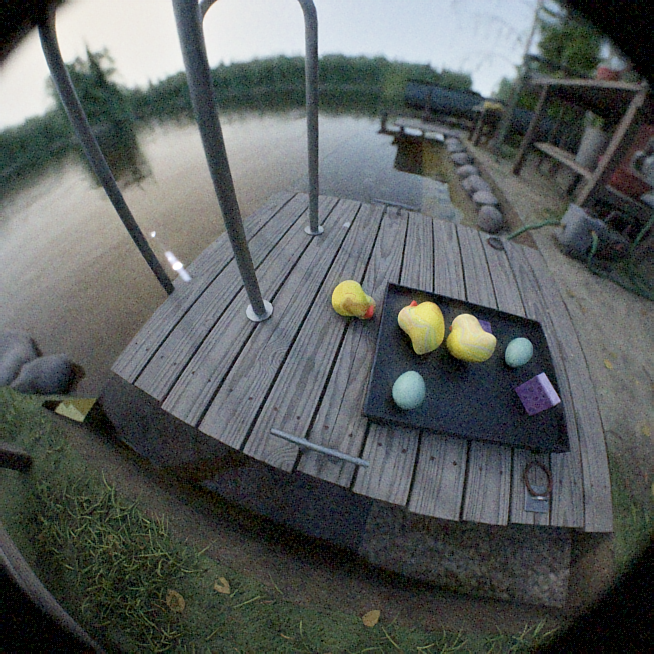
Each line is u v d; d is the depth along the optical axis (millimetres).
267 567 306
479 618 214
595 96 688
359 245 767
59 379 570
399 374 442
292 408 440
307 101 483
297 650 180
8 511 230
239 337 542
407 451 385
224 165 296
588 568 214
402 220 885
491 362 450
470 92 2524
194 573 248
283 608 228
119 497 307
